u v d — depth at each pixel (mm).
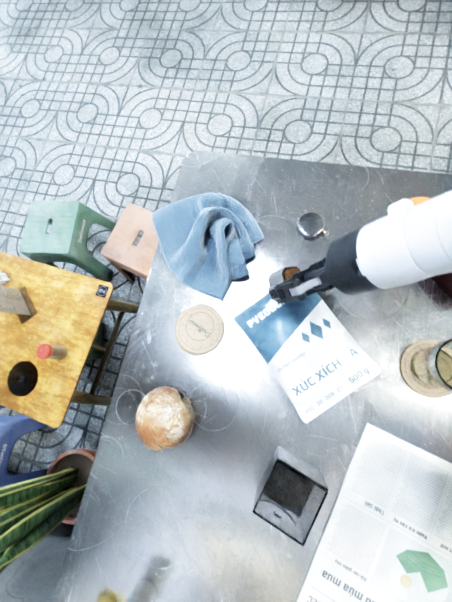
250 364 524
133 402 546
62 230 1215
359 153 1364
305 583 439
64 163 1649
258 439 496
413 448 451
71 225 1213
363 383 469
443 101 1347
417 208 271
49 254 1215
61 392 832
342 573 434
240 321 522
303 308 495
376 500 446
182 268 570
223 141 1503
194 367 540
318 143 1410
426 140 1323
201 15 1703
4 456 1065
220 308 554
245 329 515
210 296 563
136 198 1521
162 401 484
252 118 1501
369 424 468
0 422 1068
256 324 509
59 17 1906
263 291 547
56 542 1033
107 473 527
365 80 1437
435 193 531
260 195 588
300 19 1578
